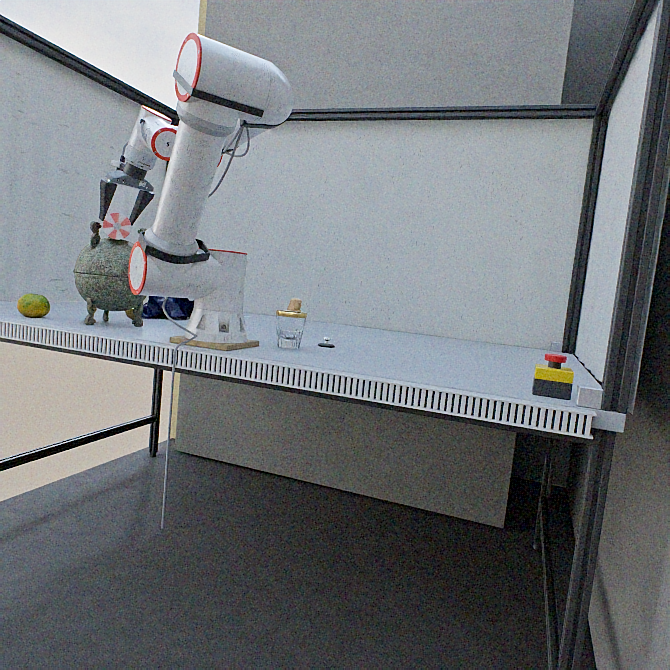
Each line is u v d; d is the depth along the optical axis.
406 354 1.494
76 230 2.156
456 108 2.133
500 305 2.164
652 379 1.245
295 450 2.584
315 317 2.434
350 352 1.415
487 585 1.823
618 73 1.621
